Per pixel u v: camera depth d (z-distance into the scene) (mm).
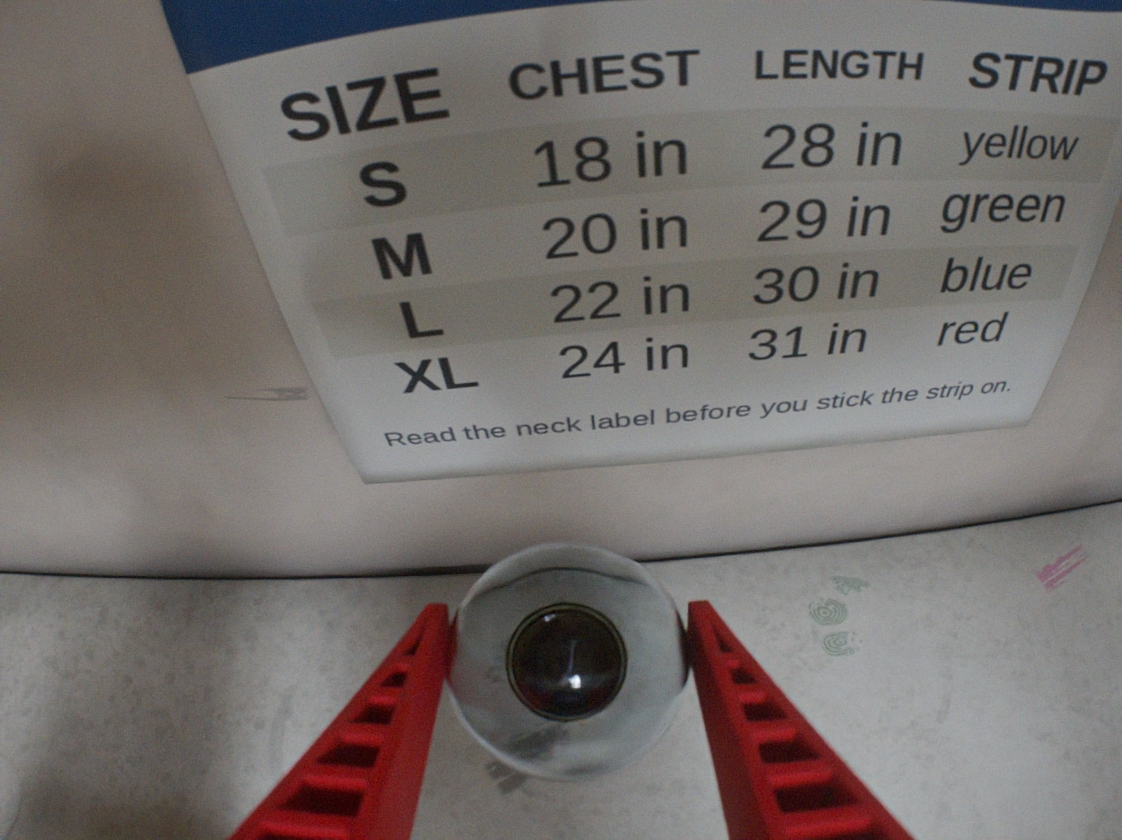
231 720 307
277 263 224
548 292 237
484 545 345
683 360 258
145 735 301
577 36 176
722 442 292
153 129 187
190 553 351
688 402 274
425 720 119
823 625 317
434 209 213
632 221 218
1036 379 268
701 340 252
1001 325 247
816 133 196
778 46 177
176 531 336
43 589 357
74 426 279
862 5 167
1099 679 276
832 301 240
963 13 165
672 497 321
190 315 239
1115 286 234
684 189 210
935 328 248
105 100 178
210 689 317
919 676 294
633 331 249
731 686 114
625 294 238
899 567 330
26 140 183
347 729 103
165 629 339
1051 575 315
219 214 211
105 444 288
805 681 301
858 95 187
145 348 249
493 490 314
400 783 98
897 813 256
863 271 231
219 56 173
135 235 213
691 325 247
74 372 256
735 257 228
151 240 215
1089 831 235
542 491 315
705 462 303
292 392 268
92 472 302
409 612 340
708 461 303
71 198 200
